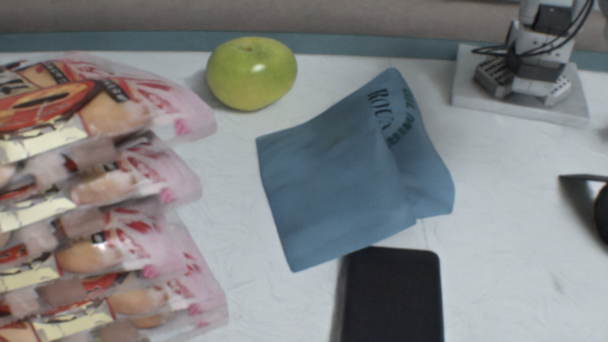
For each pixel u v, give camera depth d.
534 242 0.446
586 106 0.595
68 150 0.285
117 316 0.335
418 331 0.358
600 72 0.700
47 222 0.268
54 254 0.283
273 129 0.567
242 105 0.567
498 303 0.395
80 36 0.745
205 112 0.590
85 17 0.790
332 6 0.772
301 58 0.694
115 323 0.306
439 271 0.403
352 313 0.370
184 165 0.518
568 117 0.580
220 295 0.398
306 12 0.780
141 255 0.299
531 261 0.429
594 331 0.372
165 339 0.366
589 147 0.558
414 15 0.776
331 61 0.689
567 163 0.534
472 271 0.421
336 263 0.426
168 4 0.774
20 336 0.288
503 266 0.425
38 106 0.266
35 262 0.279
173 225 0.366
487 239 0.449
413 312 0.371
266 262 0.425
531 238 0.450
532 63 0.536
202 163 0.521
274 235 0.449
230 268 0.419
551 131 0.579
